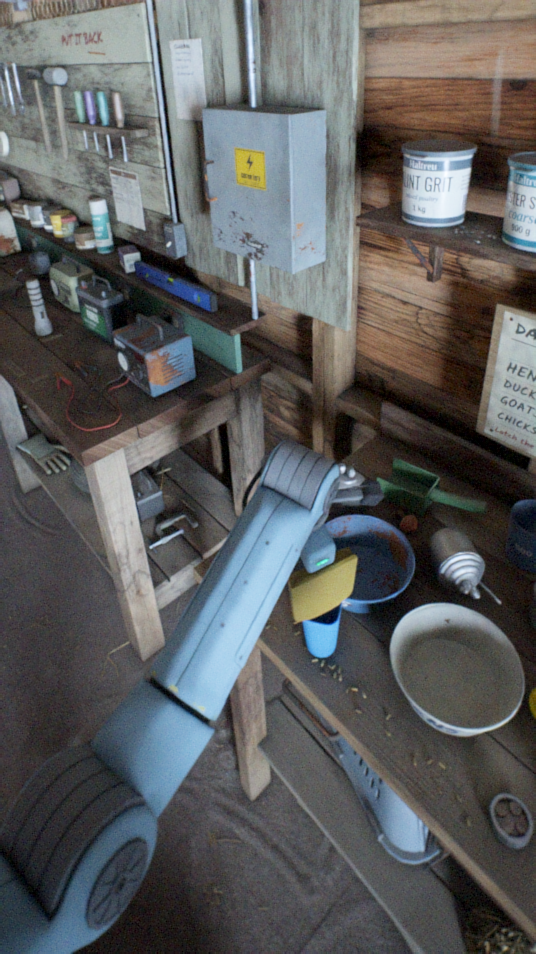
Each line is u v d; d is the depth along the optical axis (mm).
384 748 794
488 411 1165
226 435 2248
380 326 1454
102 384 1627
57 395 1586
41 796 430
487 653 889
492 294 1177
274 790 1491
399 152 1229
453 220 967
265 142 1218
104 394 1579
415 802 737
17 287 2310
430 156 911
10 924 366
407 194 978
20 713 1697
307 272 1434
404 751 790
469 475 1251
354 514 1148
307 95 1232
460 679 871
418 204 964
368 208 1349
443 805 731
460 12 941
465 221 991
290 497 608
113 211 2164
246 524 581
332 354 1499
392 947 1218
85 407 1526
